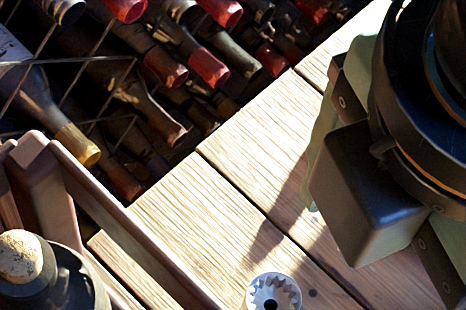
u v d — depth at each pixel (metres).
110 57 1.040
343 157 0.252
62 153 0.416
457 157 0.212
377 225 0.244
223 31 1.246
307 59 0.673
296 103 0.656
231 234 0.608
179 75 1.049
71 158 0.416
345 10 1.366
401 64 0.228
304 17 1.740
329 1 1.372
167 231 0.606
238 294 0.590
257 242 0.607
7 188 0.438
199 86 1.368
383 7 0.700
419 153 0.220
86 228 1.259
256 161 0.633
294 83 0.663
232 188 0.623
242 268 0.598
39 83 1.015
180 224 0.608
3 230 0.592
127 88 1.187
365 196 0.247
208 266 0.597
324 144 0.256
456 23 0.202
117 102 1.197
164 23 1.148
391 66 0.222
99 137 1.235
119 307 0.533
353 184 0.249
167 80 1.051
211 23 1.243
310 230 0.614
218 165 0.630
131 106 1.194
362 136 0.255
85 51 1.192
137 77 1.196
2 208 0.570
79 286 0.419
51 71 1.272
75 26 1.203
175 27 1.153
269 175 0.629
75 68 1.202
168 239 0.603
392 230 0.251
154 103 1.194
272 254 0.604
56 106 1.023
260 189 0.624
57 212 0.455
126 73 1.112
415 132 0.216
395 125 0.223
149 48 1.059
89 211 0.434
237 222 0.612
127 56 1.071
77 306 0.415
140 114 1.193
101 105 1.316
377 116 0.242
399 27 0.233
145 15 1.144
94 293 0.426
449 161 0.213
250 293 0.549
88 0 1.063
